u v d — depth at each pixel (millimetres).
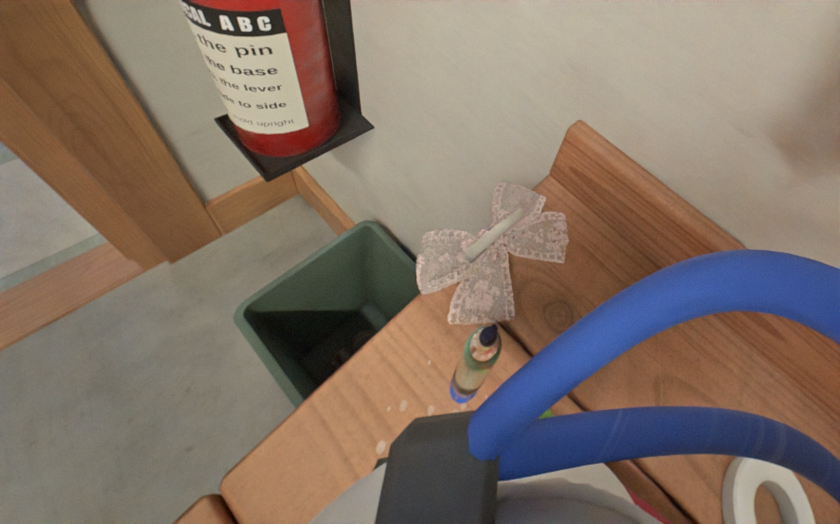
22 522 573
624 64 271
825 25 192
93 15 525
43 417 646
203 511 163
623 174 288
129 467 637
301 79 440
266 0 361
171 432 677
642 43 256
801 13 196
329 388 202
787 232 253
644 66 262
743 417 57
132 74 598
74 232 827
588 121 316
